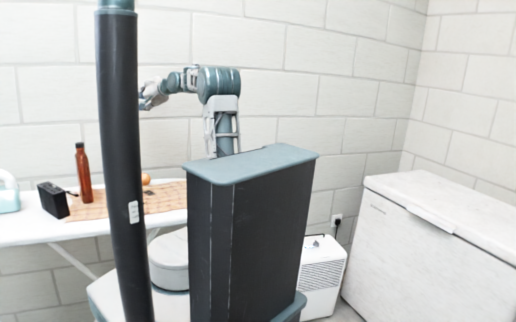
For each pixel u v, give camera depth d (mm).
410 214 1375
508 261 974
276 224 460
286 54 1439
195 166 398
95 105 1158
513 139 1393
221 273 409
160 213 1011
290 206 474
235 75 734
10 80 991
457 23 1580
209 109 725
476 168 1591
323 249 1610
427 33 1767
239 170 395
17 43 960
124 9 323
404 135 2013
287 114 1557
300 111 1585
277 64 1439
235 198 374
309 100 1586
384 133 1917
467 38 1543
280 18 1362
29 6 937
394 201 1456
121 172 382
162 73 1230
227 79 724
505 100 1408
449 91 1693
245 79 1396
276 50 1412
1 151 1052
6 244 774
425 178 1666
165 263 622
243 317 470
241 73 1378
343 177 1884
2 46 941
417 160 1956
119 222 405
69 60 1060
